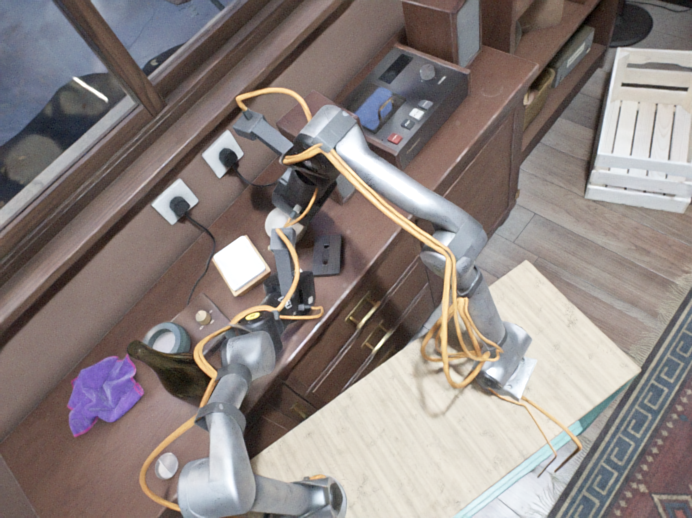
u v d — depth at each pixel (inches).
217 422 24.58
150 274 48.97
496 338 33.77
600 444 59.85
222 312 44.52
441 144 49.32
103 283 45.30
